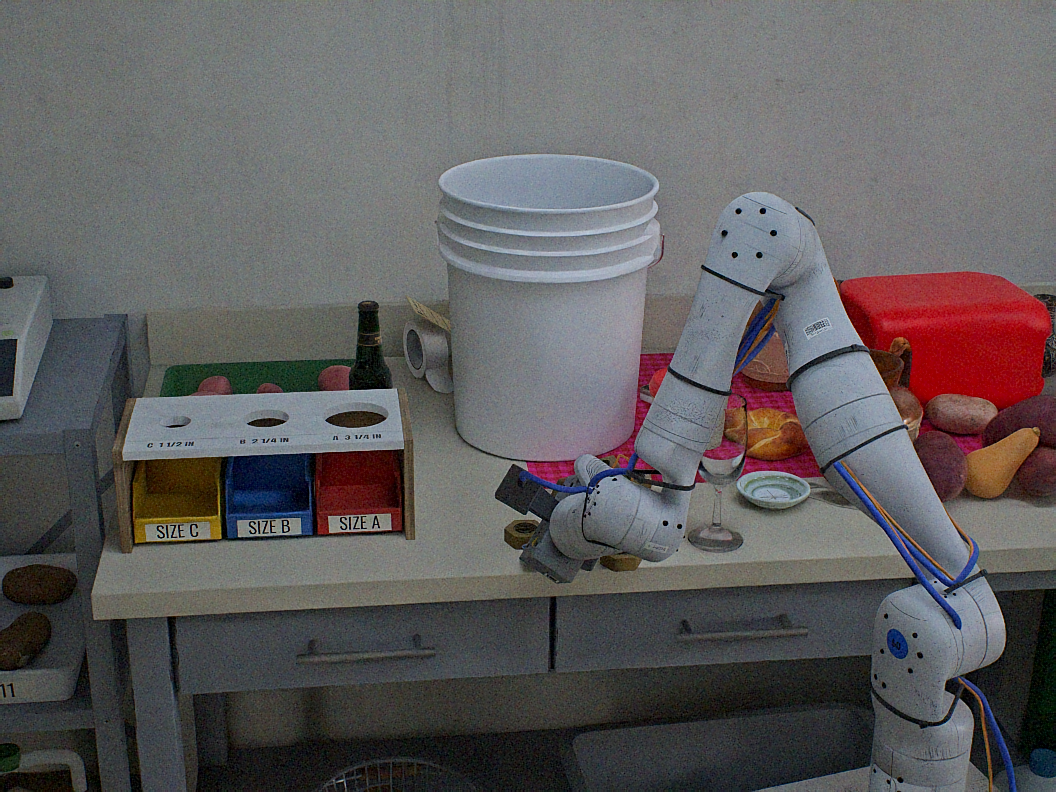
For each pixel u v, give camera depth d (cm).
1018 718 304.6
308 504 207.5
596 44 246.1
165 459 208.3
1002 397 237.1
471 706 288.7
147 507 206.2
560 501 181.9
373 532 202.2
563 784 274.7
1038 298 251.3
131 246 249.2
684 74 249.6
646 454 162.8
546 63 246.3
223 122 243.7
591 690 290.5
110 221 247.3
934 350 231.8
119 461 191.6
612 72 248.1
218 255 251.4
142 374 257.3
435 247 255.3
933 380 233.6
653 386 219.9
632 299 218.2
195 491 210.6
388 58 243.1
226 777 275.6
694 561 195.9
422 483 215.6
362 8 239.8
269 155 246.5
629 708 293.0
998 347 233.7
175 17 237.0
